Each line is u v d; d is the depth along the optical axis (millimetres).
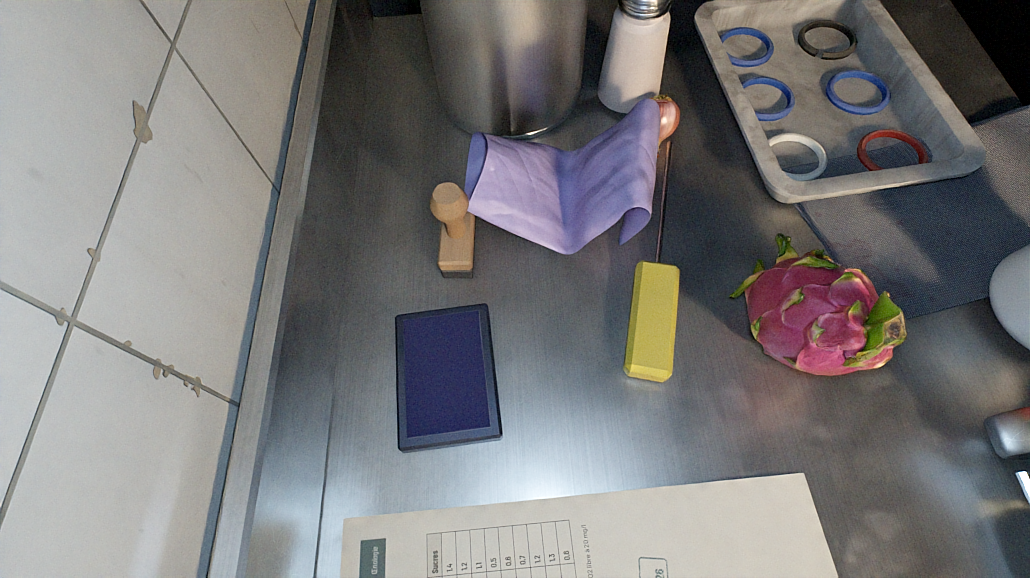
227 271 299
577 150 462
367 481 346
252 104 342
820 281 311
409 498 340
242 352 309
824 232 412
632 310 377
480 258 421
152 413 232
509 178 393
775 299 325
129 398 219
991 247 400
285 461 294
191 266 267
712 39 481
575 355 379
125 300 221
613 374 371
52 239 188
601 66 515
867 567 310
